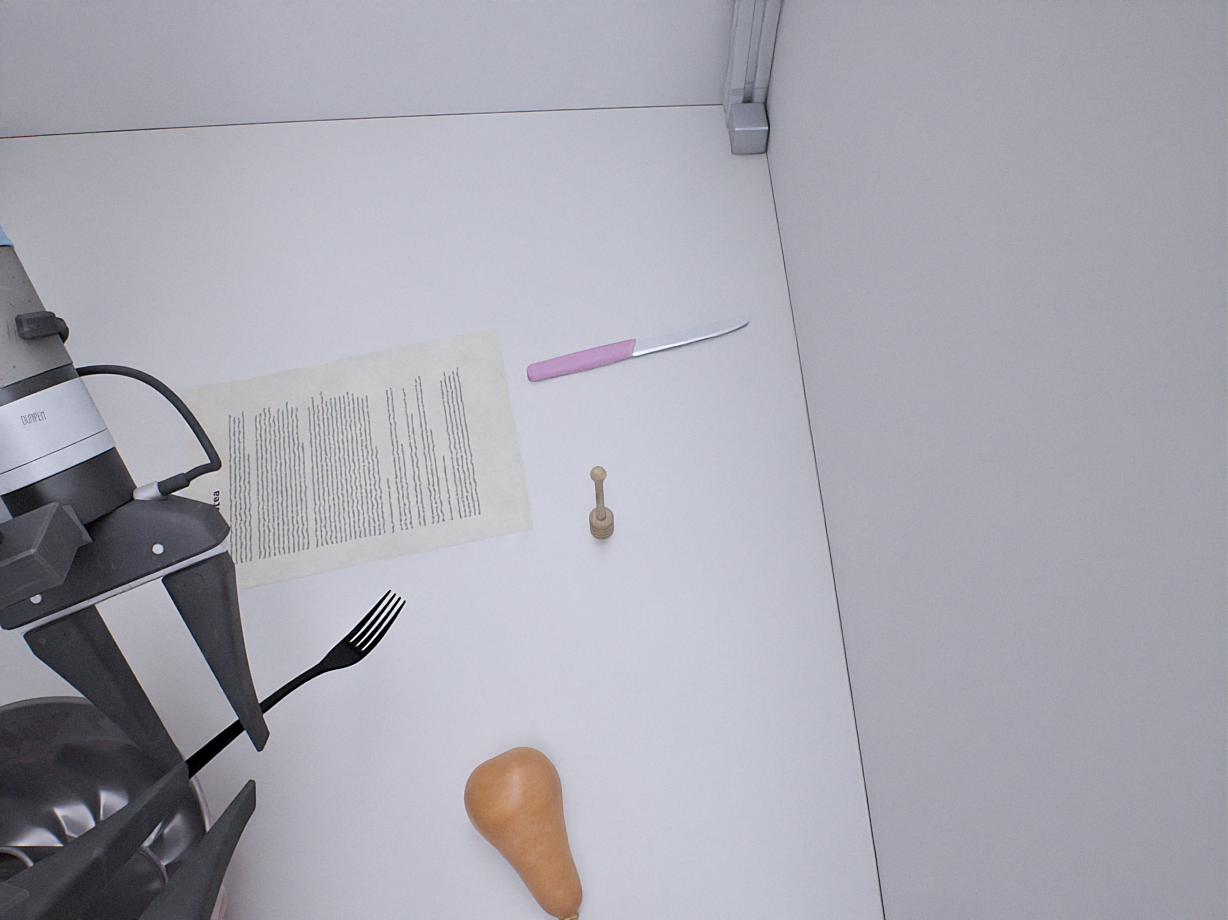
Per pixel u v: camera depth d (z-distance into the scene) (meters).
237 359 0.850
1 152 0.987
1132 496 0.303
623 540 0.759
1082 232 0.328
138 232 0.927
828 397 0.736
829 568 0.745
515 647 0.716
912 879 0.558
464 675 0.706
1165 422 0.283
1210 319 0.259
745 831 0.650
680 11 0.901
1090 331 0.326
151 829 0.446
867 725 0.653
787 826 0.651
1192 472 0.270
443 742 0.682
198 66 0.931
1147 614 0.296
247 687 0.522
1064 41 0.334
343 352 0.852
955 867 0.482
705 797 0.661
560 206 0.936
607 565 0.748
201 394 0.831
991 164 0.404
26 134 0.996
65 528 0.430
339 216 0.933
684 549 0.754
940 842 0.505
